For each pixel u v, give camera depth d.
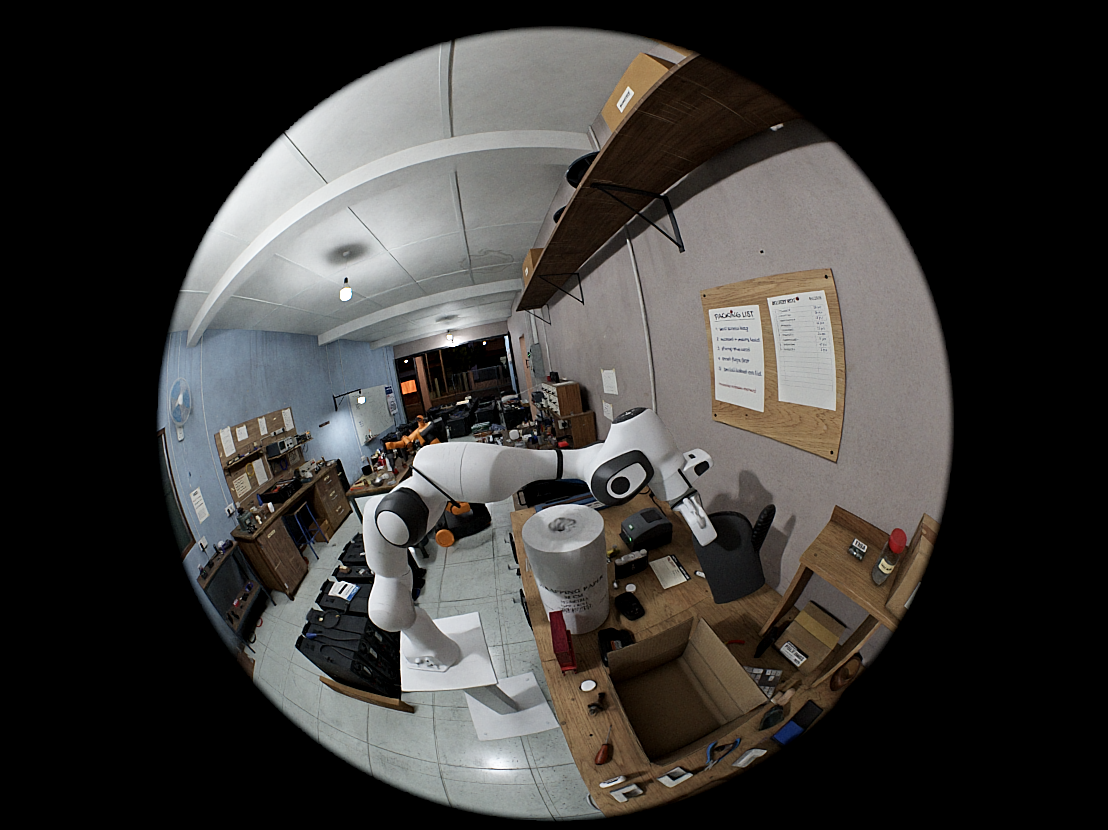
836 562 0.249
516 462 0.472
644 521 0.988
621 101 0.260
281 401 2.437
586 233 1.088
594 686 0.439
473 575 2.017
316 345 3.493
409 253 2.224
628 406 1.558
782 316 0.468
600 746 0.234
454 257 2.745
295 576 1.426
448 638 0.620
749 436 0.704
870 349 0.224
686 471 0.441
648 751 0.180
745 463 0.735
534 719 0.715
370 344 6.136
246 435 1.550
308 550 2.115
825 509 0.402
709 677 0.323
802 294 0.377
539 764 0.380
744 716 0.132
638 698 0.370
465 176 1.224
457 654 0.591
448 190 1.344
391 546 0.454
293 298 1.743
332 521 2.595
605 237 1.150
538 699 0.861
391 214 1.370
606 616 0.686
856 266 0.176
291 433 2.632
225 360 1.068
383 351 7.135
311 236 1.010
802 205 0.232
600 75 0.304
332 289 2.168
